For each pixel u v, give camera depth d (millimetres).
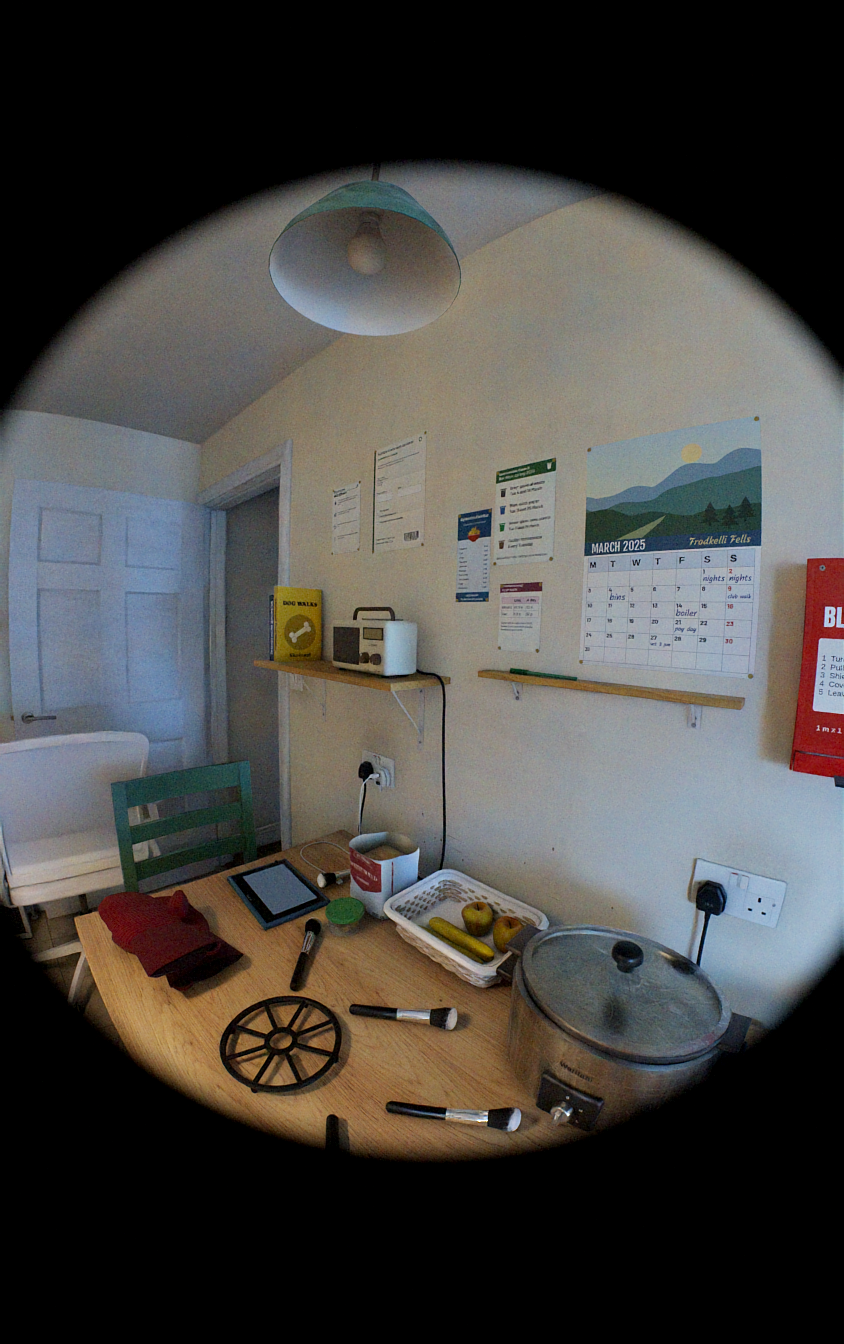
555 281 828
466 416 1009
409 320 692
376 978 765
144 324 1178
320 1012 678
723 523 665
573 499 841
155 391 1617
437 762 1122
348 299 677
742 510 644
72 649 1774
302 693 1563
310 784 1555
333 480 1381
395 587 1202
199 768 1304
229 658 2437
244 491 1925
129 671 1964
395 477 1182
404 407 1149
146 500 1944
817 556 578
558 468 859
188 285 1031
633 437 754
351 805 1389
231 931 864
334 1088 535
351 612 1344
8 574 1560
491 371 953
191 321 1200
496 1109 488
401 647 1022
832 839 570
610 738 813
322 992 723
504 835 988
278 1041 610
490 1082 556
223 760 2372
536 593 905
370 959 815
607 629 808
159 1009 634
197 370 1491
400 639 1018
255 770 2600
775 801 628
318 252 605
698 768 709
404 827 1220
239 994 698
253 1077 536
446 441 1054
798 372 563
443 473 1065
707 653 693
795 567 600
